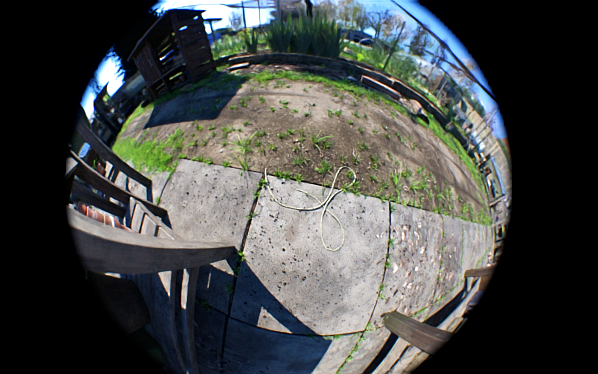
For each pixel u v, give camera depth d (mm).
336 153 578
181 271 338
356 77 1136
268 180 518
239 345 202
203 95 943
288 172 530
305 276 366
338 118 695
